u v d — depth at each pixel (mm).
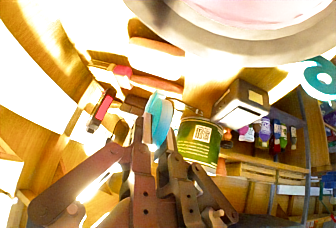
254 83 195
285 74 154
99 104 340
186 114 381
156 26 117
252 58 113
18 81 144
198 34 115
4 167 61
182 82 257
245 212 813
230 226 486
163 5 99
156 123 97
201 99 289
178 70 196
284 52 92
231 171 731
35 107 194
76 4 145
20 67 140
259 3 68
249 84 193
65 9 142
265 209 845
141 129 102
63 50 256
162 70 201
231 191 921
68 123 311
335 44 58
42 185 228
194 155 315
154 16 107
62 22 182
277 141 772
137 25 167
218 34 110
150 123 107
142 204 51
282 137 812
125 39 197
